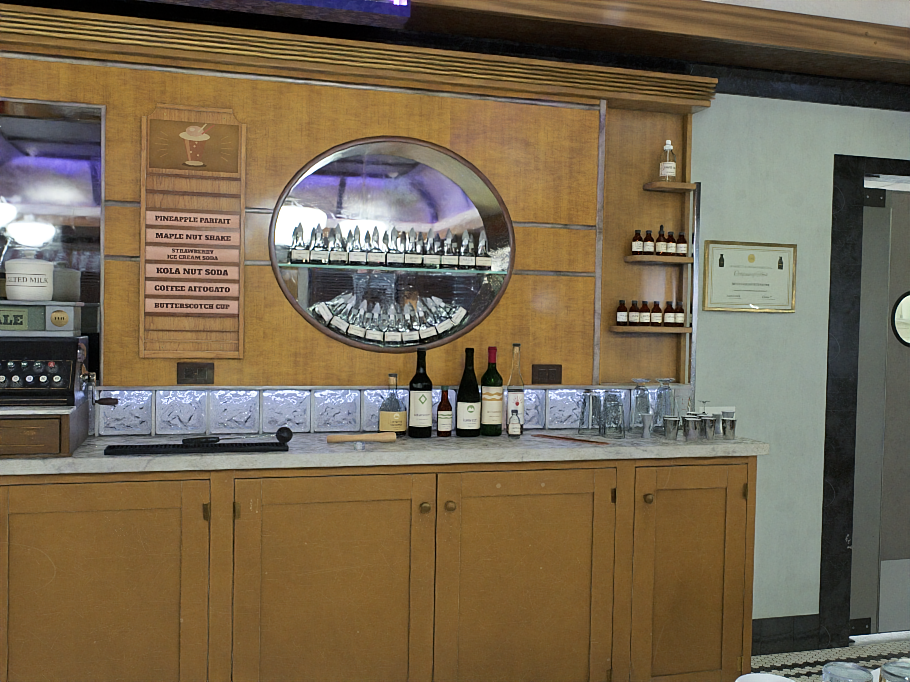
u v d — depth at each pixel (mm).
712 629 2955
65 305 2523
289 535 2566
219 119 2841
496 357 2994
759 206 3558
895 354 3823
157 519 2466
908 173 3739
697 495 2923
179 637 2492
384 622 2651
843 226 3661
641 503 2860
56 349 2503
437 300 3107
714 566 2950
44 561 2390
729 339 3541
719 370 3533
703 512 2932
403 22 2722
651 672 2899
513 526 2752
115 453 2445
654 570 2890
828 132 3634
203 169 2832
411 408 2897
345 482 2597
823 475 3681
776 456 3618
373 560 2635
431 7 2855
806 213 3619
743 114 3525
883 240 3785
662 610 2902
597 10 2977
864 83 3620
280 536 2559
